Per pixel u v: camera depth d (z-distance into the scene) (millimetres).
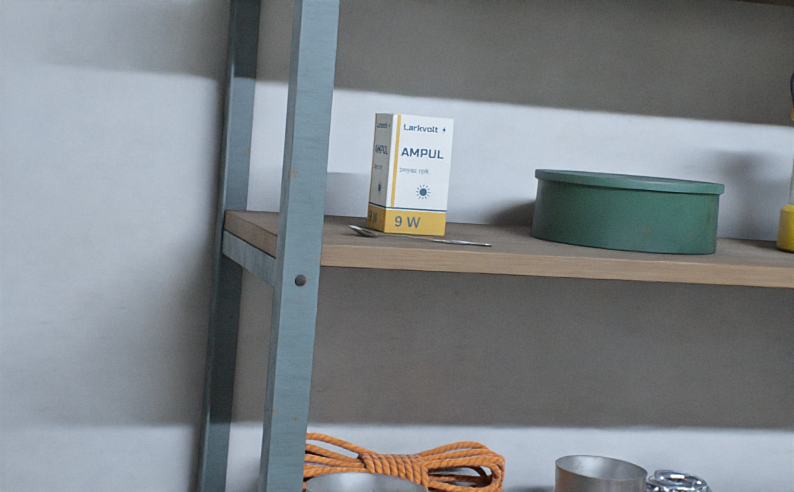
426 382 1554
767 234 1668
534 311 1585
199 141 1446
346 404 1527
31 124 1393
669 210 1326
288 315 1142
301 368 1151
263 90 1461
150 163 1433
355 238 1223
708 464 1677
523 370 1589
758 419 1691
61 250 1415
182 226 1450
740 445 1688
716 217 1379
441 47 1516
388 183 1302
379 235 1250
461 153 1537
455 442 1514
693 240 1343
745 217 1656
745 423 1686
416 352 1546
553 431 1609
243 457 1498
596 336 1613
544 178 1378
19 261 1404
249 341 1486
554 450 1612
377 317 1527
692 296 1646
